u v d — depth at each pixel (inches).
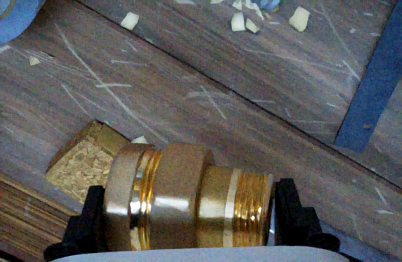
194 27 15.96
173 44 16.44
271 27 15.51
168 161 9.78
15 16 14.55
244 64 16.42
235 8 15.36
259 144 18.22
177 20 15.92
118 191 9.68
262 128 17.78
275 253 7.68
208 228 9.66
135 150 10.02
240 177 9.89
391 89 15.83
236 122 17.83
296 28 15.32
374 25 14.92
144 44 16.68
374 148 17.46
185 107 17.83
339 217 19.62
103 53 17.11
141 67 17.17
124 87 17.78
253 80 16.71
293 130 17.65
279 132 17.76
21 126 19.71
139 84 17.59
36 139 19.98
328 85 16.34
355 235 20.03
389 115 16.60
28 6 14.30
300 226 9.09
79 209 21.98
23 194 21.67
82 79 17.89
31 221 21.25
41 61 17.74
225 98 17.32
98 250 9.32
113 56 17.11
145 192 9.65
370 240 20.05
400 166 17.71
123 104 18.22
